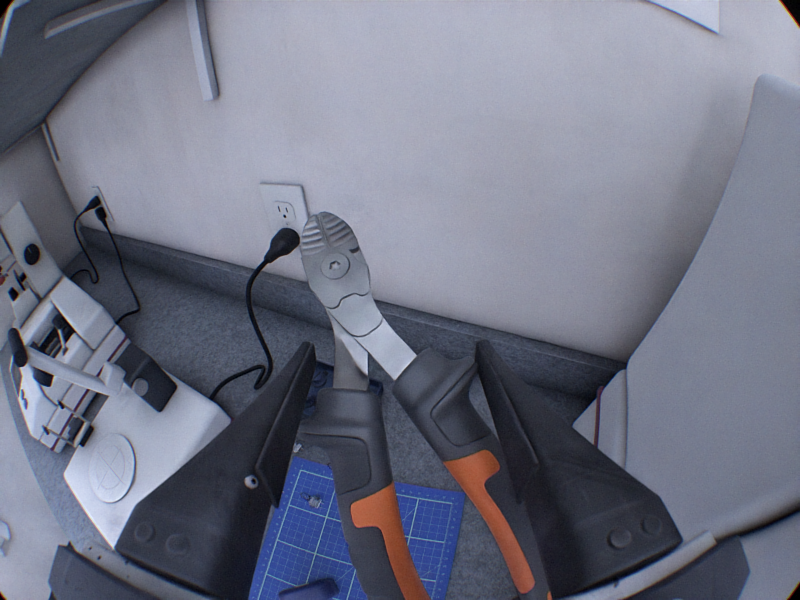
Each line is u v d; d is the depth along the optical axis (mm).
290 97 284
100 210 602
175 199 477
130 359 313
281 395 82
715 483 88
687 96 144
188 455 314
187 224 515
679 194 204
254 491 56
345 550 300
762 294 88
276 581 266
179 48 257
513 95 218
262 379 470
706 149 163
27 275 487
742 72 93
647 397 201
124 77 302
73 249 796
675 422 150
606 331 347
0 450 422
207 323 552
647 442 178
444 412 95
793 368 57
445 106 247
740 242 110
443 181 302
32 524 468
